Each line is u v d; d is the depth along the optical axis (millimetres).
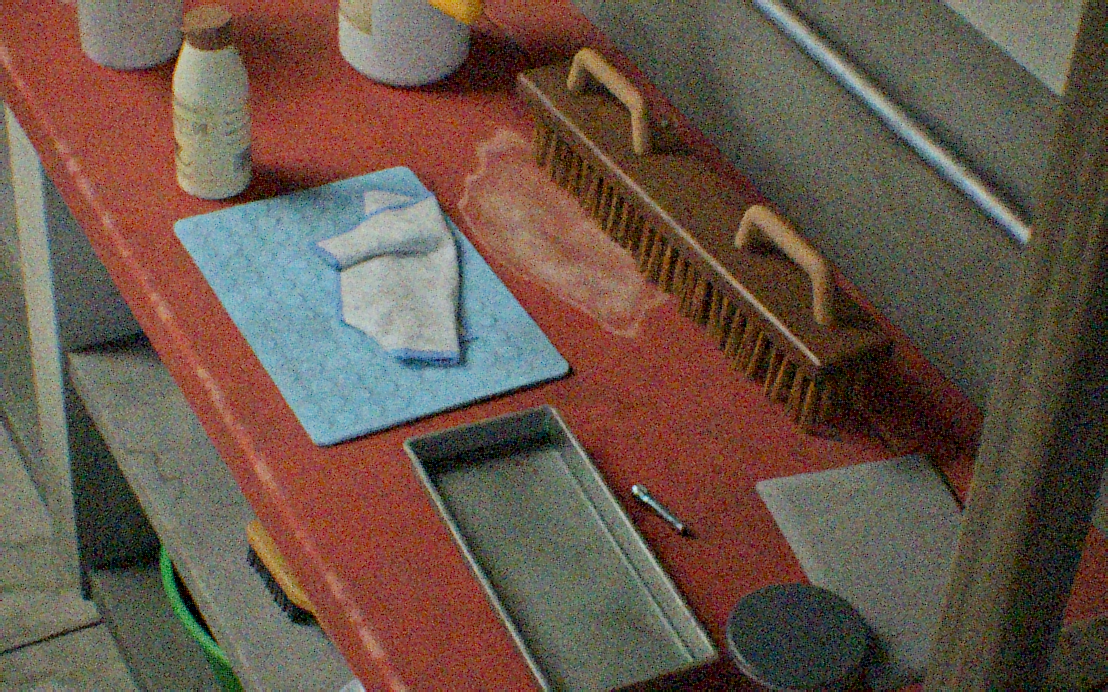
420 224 1947
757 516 1724
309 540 1679
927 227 1837
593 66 1968
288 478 1729
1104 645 1237
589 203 2028
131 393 2378
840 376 1754
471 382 1820
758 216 1807
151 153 2052
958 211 1793
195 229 1958
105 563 2634
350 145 2078
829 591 1638
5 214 2608
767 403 1827
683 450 1778
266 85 2148
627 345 1875
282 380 1809
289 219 1976
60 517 2644
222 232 1957
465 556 1654
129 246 1943
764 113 2020
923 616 1647
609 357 1862
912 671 1604
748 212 1819
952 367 1857
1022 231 1671
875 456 1784
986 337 1803
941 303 1848
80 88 2127
